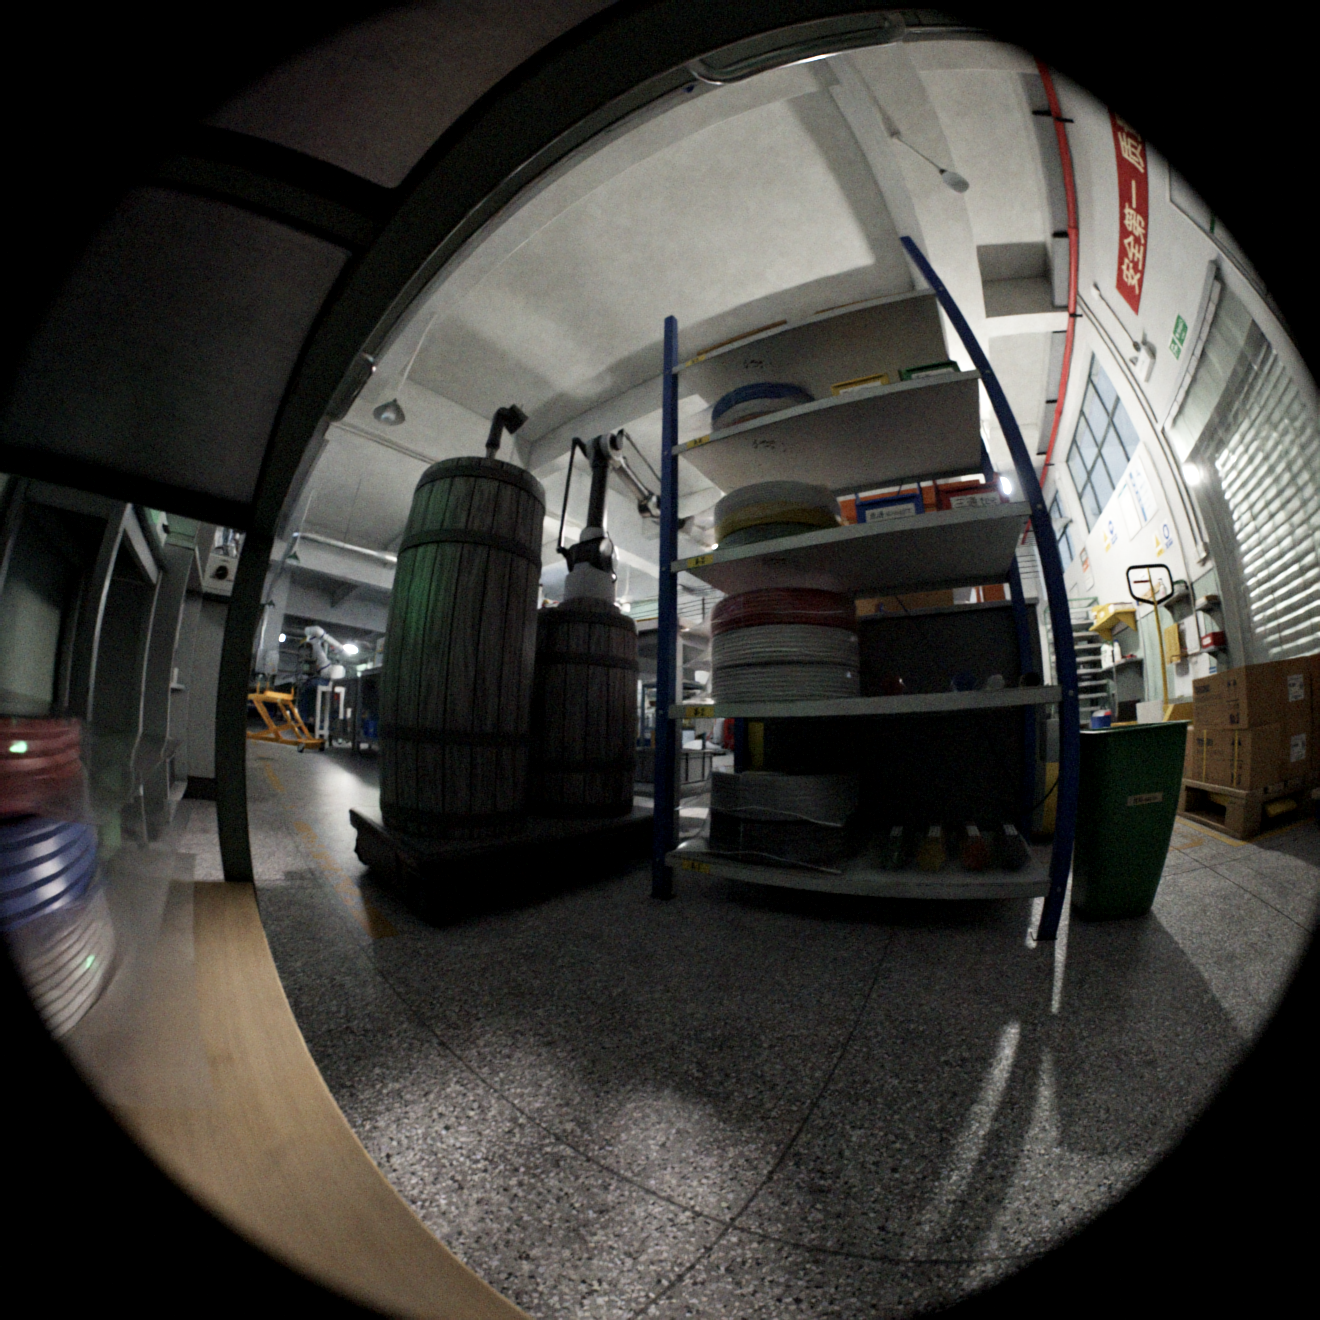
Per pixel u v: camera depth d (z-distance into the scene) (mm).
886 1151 179
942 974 480
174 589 654
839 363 1086
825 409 918
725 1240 110
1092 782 527
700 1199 161
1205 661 1225
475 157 72
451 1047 349
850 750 1207
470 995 477
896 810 1095
